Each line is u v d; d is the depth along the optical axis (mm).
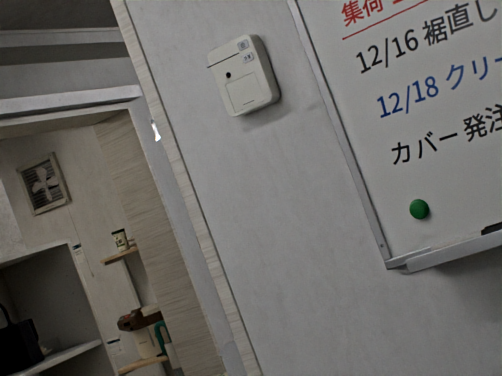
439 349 1607
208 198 1760
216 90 1721
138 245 5126
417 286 1608
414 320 1619
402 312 1626
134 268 6123
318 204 1666
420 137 1557
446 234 1561
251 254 1737
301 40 1617
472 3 1491
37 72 4575
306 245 1687
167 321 5114
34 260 3789
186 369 5105
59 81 4680
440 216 1561
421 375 1627
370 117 1589
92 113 4795
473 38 1497
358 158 1609
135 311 5834
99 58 4965
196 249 5141
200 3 1710
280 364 1743
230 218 1746
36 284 3802
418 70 1543
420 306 1611
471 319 1575
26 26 4173
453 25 1508
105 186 6131
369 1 1562
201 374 5068
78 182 6219
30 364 3455
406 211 1585
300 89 1650
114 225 6144
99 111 4841
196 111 1745
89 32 4589
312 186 1666
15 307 3866
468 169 1530
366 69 1581
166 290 5089
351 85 1596
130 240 5893
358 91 1592
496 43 1483
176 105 1761
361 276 1650
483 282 1558
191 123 1753
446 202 1554
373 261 1636
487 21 1484
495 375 1571
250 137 1705
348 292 1665
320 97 1636
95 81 4899
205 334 5022
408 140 1567
